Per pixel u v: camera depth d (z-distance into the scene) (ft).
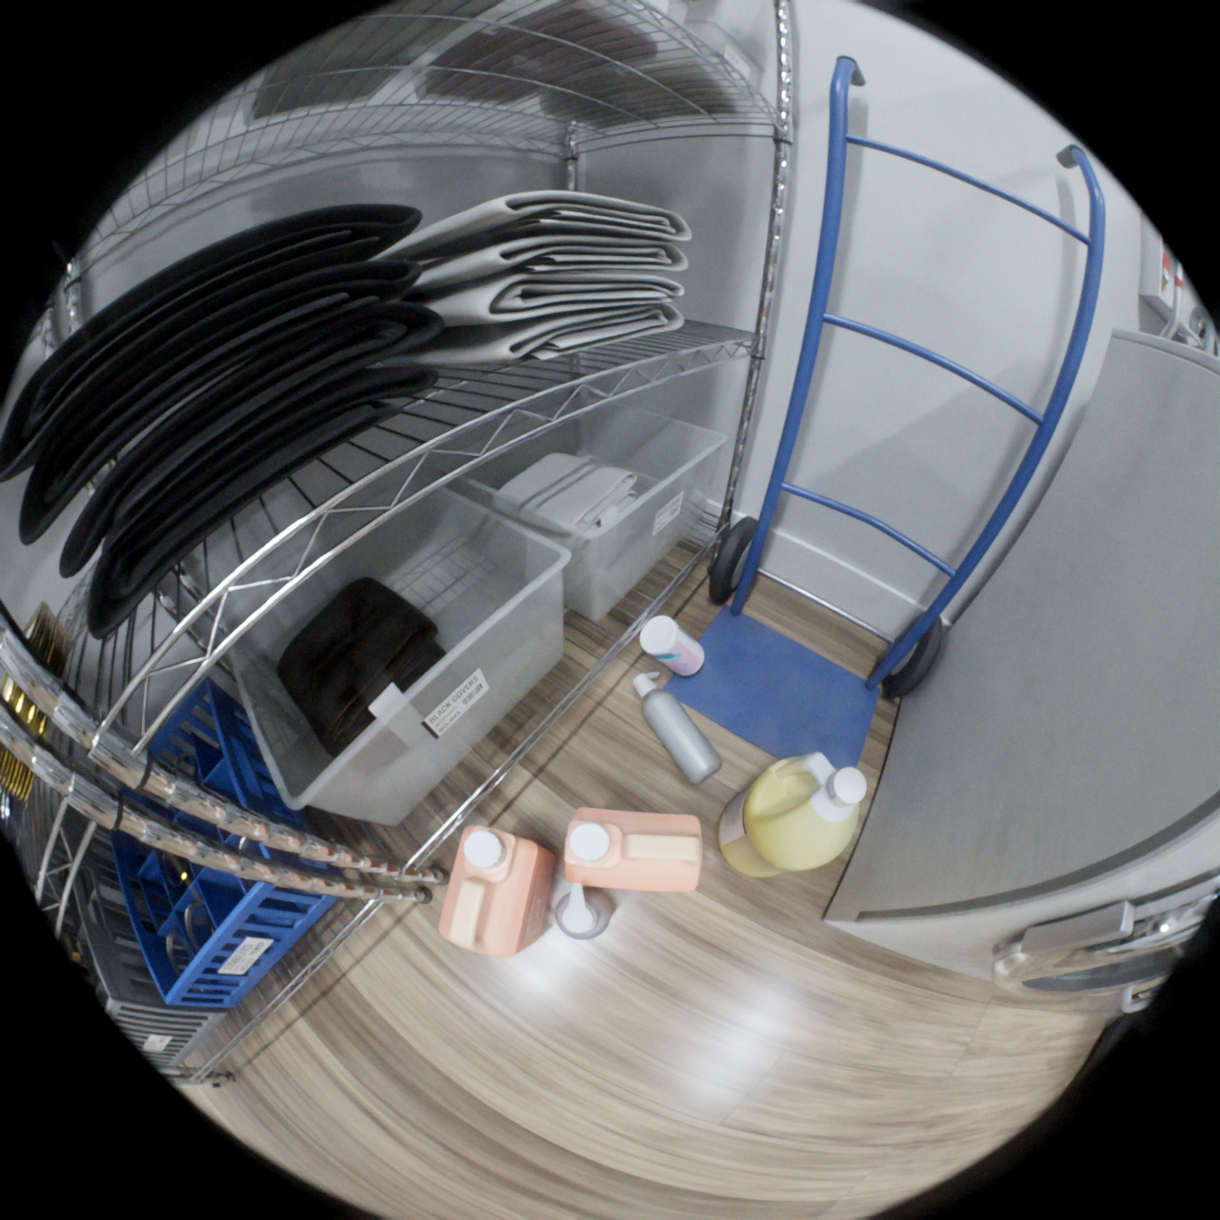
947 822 1.032
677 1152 0.496
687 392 2.488
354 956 1.176
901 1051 0.733
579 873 1.201
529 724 2.231
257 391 0.510
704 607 2.863
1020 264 0.605
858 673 2.482
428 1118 0.518
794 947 1.367
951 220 0.708
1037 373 0.940
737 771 2.057
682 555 3.235
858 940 1.329
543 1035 1.065
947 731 1.433
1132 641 0.407
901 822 1.382
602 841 1.159
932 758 1.446
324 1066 0.555
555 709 1.743
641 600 2.895
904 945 1.051
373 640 1.365
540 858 1.324
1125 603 0.466
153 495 0.323
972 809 0.924
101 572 0.249
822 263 1.015
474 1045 0.967
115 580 0.298
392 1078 0.674
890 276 1.187
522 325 0.977
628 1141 0.575
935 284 1.052
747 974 1.295
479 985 1.221
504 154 1.070
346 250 0.415
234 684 1.487
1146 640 0.345
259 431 0.507
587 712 2.297
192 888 0.611
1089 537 0.710
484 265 0.701
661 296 1.213
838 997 1.117
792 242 1.360
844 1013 1.038
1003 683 1.114
